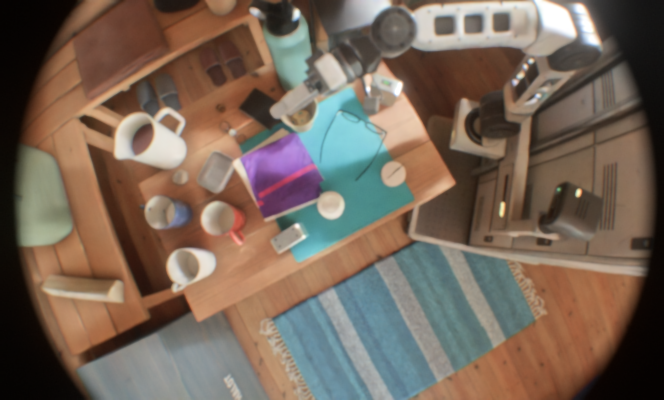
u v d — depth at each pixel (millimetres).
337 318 1307
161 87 1391
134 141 642
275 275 695
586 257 562
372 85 676
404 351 1287
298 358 1283
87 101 977
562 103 730
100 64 974
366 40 421
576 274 1332
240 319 1312
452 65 1471
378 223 710
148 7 999
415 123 743
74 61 1002
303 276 1341
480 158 1232
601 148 567
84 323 875
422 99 1446
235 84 757
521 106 657
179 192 721
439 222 1206
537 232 624
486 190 1104
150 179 725
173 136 675
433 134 1254
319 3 534
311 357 1284
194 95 1451
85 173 942
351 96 750
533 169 824
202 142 737
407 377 1271
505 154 899
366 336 1296
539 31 388
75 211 924
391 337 1295
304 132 738
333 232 706
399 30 407
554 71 490
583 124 602
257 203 703
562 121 722
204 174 719
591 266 658
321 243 703
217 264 698
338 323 1304
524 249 795
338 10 512
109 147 1203
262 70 762
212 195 720
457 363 1277
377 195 718
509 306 1309
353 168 726
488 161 1134
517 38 401
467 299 1315
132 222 1369
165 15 1021
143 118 619
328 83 428
